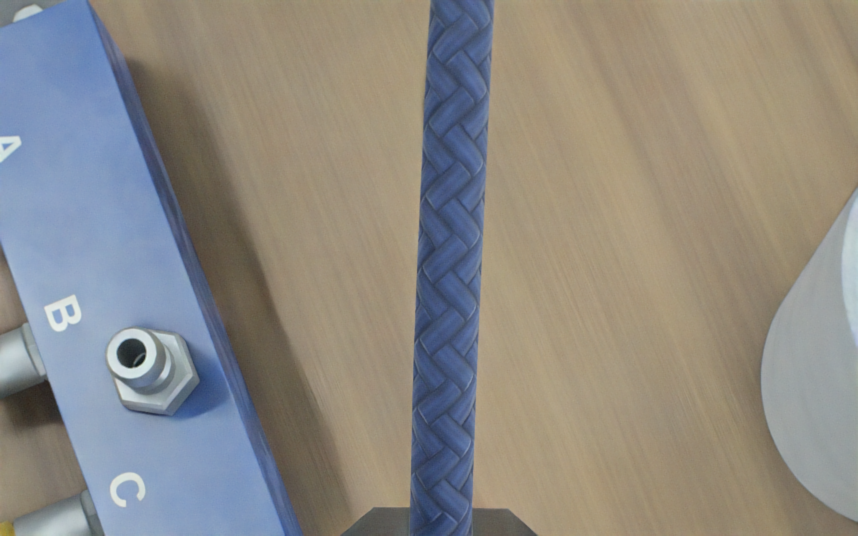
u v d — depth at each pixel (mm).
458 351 118
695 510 510
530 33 528
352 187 525
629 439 513
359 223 524
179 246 481
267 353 521
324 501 516
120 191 477
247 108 530
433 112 115
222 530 466
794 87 522
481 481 514
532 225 521
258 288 523
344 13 531
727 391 513
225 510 466
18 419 523
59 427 522
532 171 523
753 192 519
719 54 524
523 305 519
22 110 481
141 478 468
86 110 480
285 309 522
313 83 529
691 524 509
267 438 518
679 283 517
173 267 474
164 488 468
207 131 530
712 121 522
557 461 513
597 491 512
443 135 115
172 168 529
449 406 119
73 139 480
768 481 509
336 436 517
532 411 515
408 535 131
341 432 518
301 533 511
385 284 522
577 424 514
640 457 512
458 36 115
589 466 513
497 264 521
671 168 521
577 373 516
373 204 524
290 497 516
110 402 471
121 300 474
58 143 480
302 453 517
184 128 530
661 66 524
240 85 531
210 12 534
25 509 520
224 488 467
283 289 523
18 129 481
